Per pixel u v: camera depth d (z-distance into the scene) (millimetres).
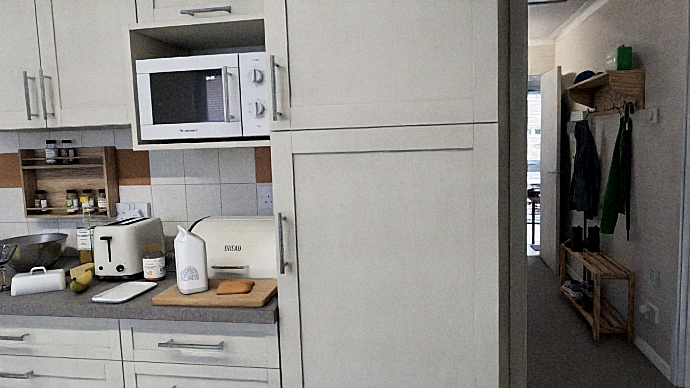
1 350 1618
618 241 3594
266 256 1707
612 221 3478
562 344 3315
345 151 1345
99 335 1555
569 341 3359
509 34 1769
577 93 4087
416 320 1368
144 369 1530
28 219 2223
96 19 1723
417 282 1356
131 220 1887
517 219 1831
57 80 1766
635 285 3290
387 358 1395
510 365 1893
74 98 1771
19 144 2192
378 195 1349
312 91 1351
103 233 1746
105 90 1746
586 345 3286
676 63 2679
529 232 7166
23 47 1785
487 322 1326
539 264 5379
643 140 3127
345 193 1365
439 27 1274
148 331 1522
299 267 1412
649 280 2998
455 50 1274
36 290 1650
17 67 1798
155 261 1732
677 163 2684
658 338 2952
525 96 1793
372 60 1314
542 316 3838
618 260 3599
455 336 1353
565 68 5023
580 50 4484
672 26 2718
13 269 1998
